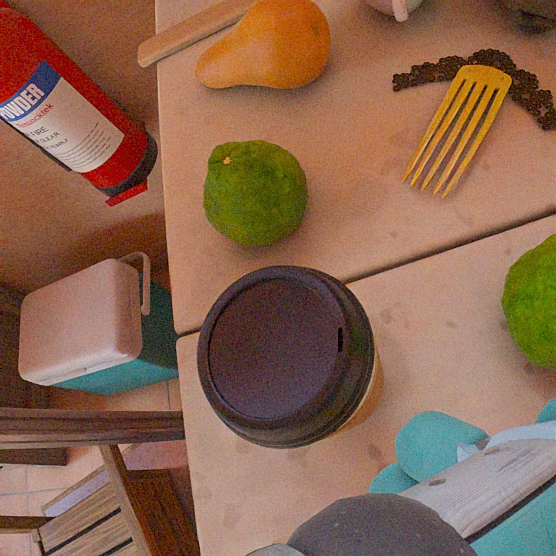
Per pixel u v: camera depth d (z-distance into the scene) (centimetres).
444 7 30.5
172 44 40.0
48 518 107.4
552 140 24.1
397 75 29.6
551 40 26.1
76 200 109.5
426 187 26.3
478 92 26.4
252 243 27.0
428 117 27.8
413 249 25.3
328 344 14.2
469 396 21.5
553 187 23.2
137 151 80.4
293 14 27.7
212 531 24.1
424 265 24.7
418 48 30.1
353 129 29.8
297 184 25.3
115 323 103.4
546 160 23.8
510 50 27.1
